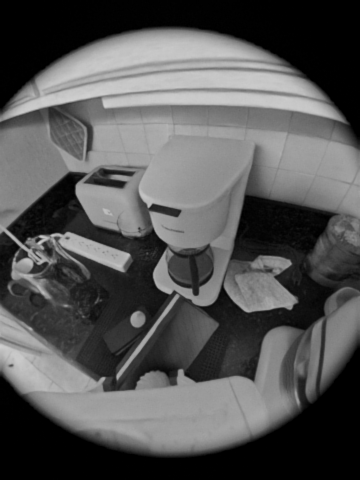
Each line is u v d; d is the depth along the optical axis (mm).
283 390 254
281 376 275
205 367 400
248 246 595
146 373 176
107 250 612
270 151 470
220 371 393
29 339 842
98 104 554
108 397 134
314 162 439
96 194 577
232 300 493
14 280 506
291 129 408
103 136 646
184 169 318
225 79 170
